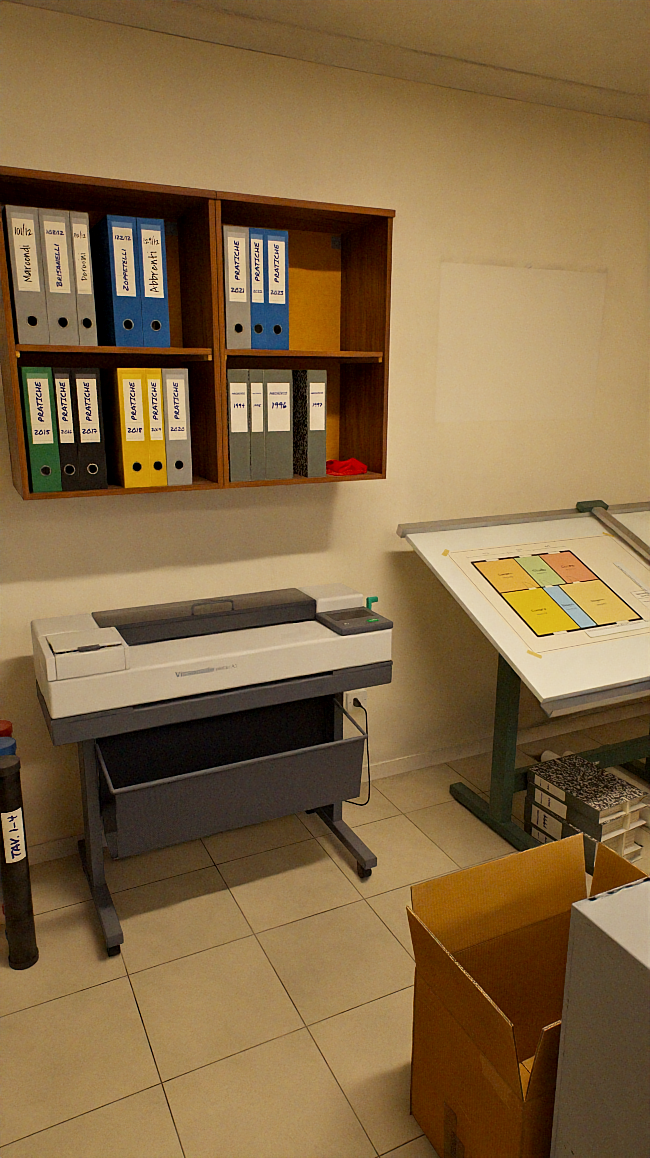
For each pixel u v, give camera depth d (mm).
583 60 2803
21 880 2296
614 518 3332
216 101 2534
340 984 2301
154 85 2446
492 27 2537
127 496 2701
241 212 2447
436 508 3270
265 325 2448
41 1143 1838
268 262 2410
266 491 2920
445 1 2363
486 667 3596
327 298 2842
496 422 3300
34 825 2833
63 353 2365
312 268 2792
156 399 2350
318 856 2904
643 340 3544
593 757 3188
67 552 2657
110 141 2428
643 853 2937
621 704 4053
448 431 3207
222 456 2462
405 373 3059
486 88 2918
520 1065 2033
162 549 2799
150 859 2886
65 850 2896
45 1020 2177
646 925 1255
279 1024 2161
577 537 3245
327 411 2946
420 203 2920
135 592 2792
